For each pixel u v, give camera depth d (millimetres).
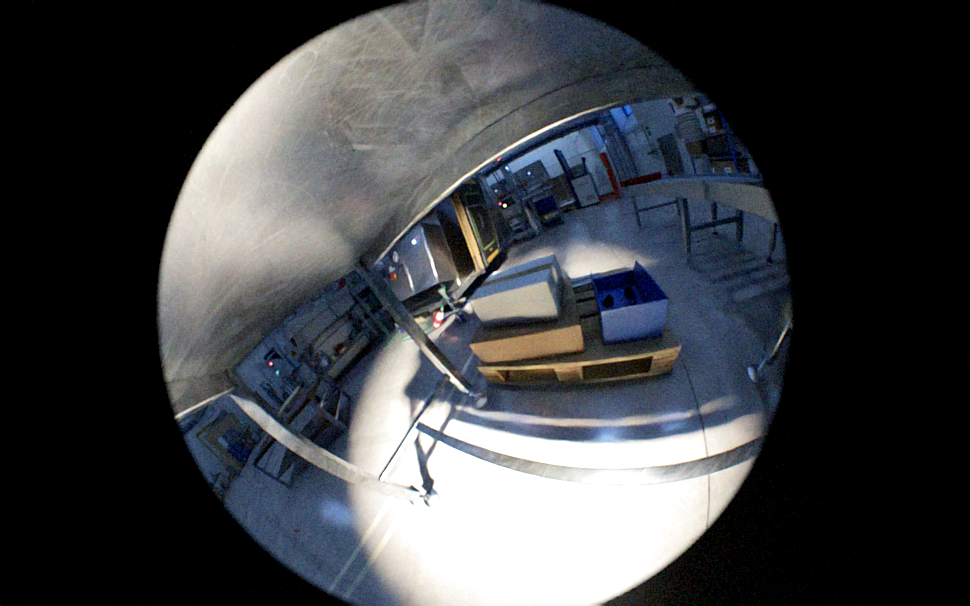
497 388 758
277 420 175
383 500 422
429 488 445
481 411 689
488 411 672
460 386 660
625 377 435
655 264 721
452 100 79
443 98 74
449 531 272
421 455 603
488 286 689
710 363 222
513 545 189
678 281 522
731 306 215
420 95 61
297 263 166
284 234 100
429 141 131
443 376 612
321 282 319
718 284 308
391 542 235
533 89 81
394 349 1980
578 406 482
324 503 396
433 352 581
